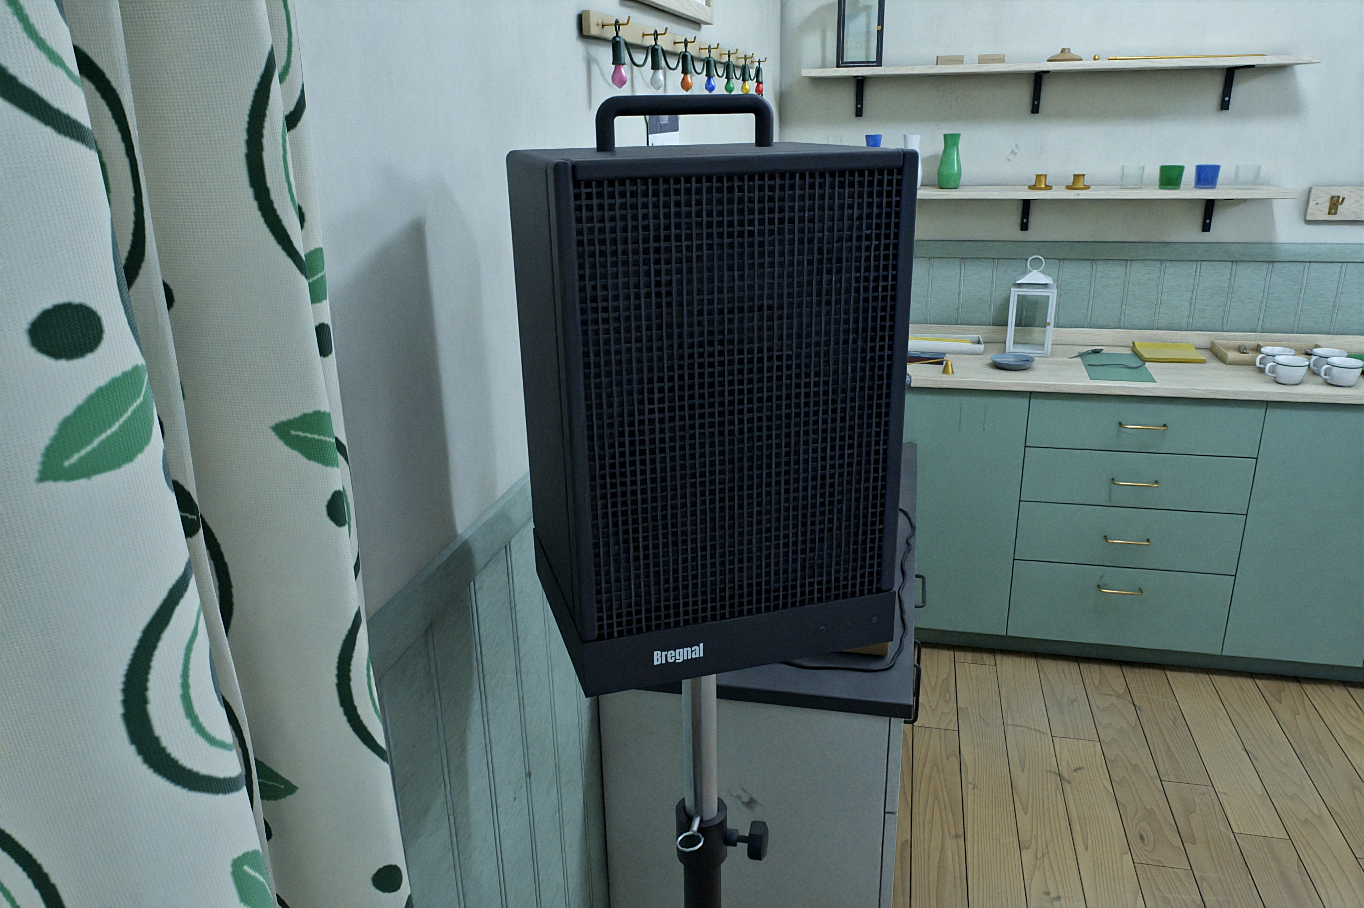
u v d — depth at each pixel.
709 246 0.750
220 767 0.441
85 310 0.363
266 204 0.463
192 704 0.423
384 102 0.798
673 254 0.718
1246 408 2.565
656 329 0.761
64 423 0.366
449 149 0.913
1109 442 2.670
